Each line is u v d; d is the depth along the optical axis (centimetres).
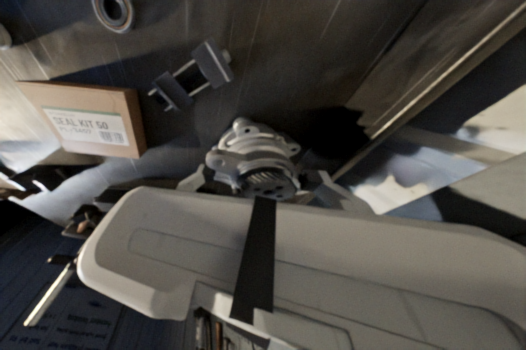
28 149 25.8
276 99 15.9
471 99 11.4
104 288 6.1
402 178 14.9
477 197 7.6
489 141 10.5
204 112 17.8
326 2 10.6
